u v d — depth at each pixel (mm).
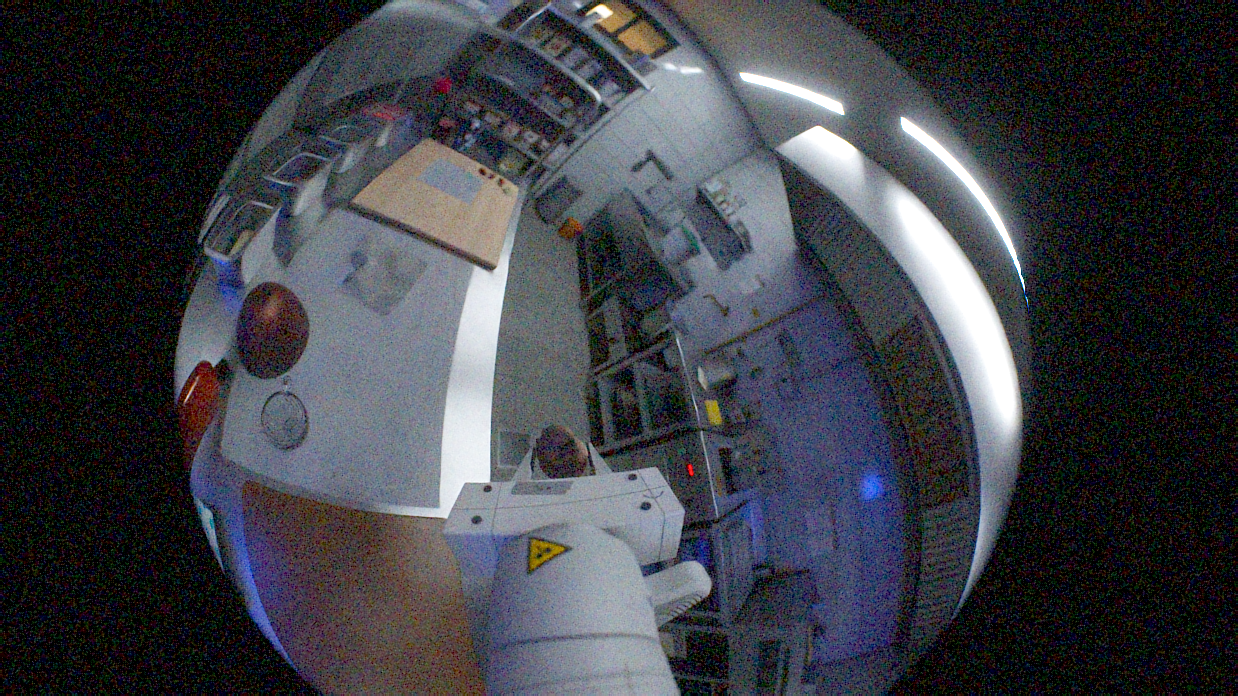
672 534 133
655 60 1239
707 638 1270
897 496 803
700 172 2428
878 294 993
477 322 523
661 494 146
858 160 606
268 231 140
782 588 989
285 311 172
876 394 1086
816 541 1101
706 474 1156
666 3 577
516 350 1687
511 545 101
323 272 274
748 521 1363
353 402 283
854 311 1268
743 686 542
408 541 260
